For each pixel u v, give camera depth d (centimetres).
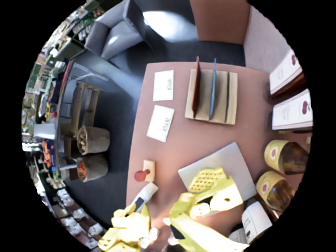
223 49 112.2
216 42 115.4
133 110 147.2
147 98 31.0
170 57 135.1
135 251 6.7
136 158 30.9
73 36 149.6
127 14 77.5
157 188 27.6
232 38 99.4
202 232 8.1
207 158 23.5
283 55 29.6
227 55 110.5
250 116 21.9
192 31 127.2
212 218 22.4
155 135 29.2
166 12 145.9
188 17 130.8
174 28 137.1
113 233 9.8
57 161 98.0
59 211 141.1
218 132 24.3
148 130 29.9
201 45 122.0
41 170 216.1
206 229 8.4
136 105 146.2
